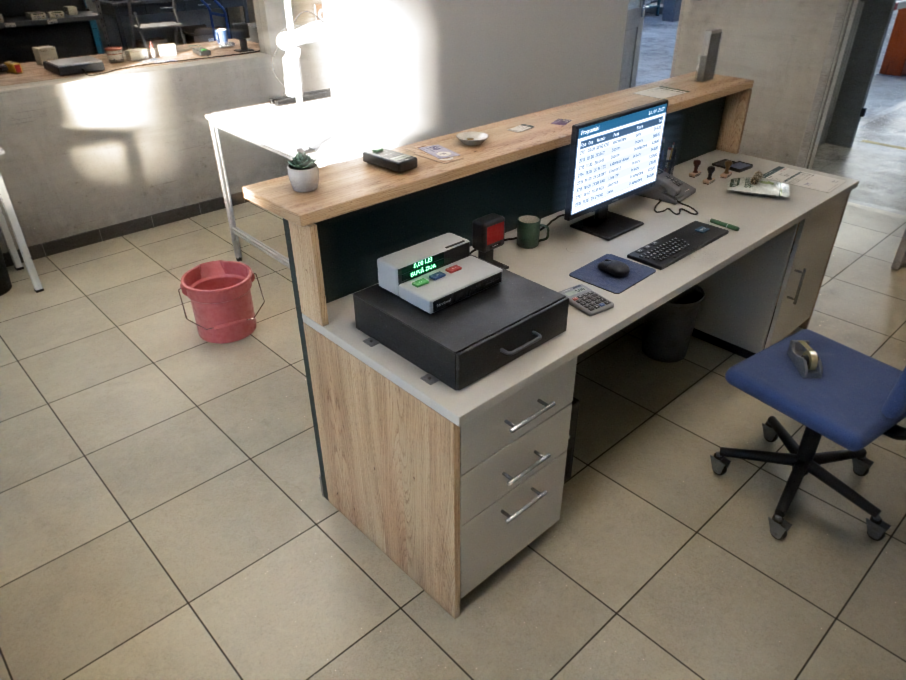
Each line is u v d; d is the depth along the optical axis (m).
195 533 2.253
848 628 1.947
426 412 1.658
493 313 1.746
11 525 2.285
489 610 2.000
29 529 2.270
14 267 3.979
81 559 2.163
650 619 1.973
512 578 2.097
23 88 3.706
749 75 4.973
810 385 2.130
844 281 3.800
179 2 8.624
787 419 2.757
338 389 1.979
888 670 1.838
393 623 1.964
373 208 2.008
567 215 2.296
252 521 2.298
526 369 1.723
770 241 2.840
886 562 2.145
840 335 3.310
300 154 1.827
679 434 2.679
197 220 4.593
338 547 2.202
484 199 2.328
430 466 1.744
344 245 1.986
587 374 3.033
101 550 2.194
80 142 4.000
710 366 3.084
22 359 3.147
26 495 2.404
